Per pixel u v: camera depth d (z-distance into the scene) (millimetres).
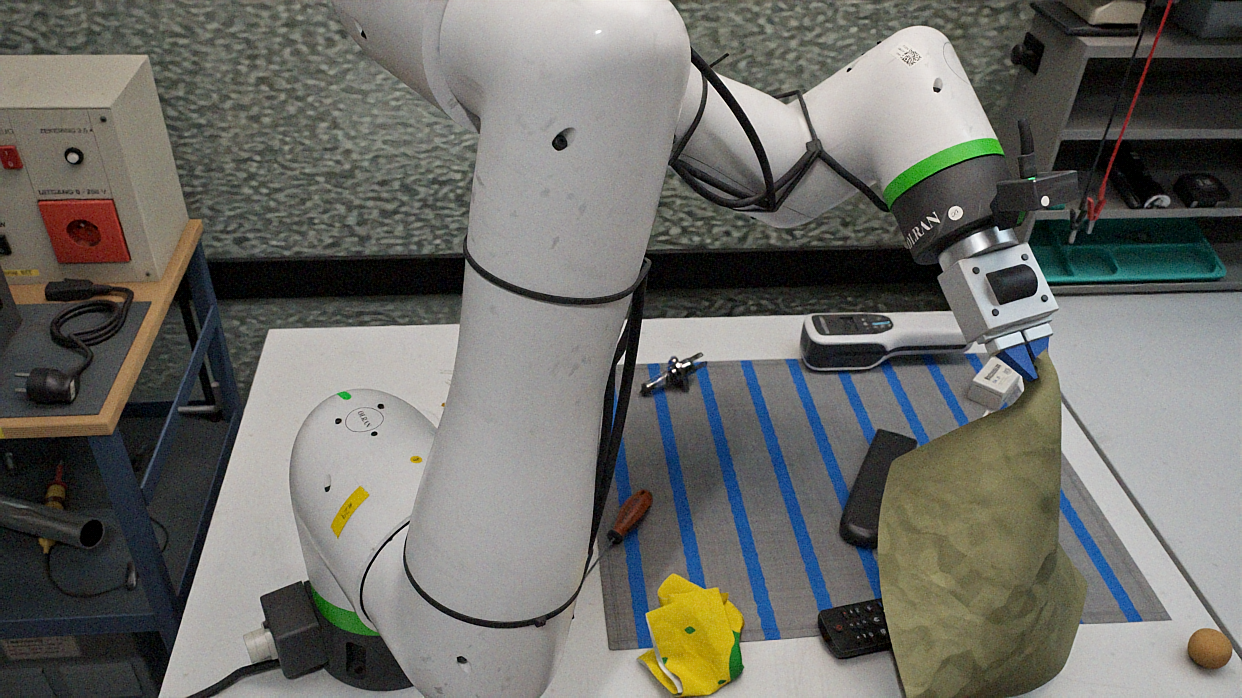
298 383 1242
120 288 1236
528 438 594
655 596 997
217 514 1065
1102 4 1236
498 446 598
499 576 632
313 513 785
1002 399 1233
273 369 1262
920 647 834
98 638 1433
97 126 1142
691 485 1122
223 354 1505
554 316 551
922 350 1291
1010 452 825
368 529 738
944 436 912
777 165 873
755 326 1372
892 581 865
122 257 1239
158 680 1528
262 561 1016
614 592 999
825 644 955
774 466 1152
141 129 1222
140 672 1487
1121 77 1392
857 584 1018
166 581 1233
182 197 1367
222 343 1498
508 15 505
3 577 1326
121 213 1210
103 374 1119
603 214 523
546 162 507
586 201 516
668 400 1239
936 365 1315
